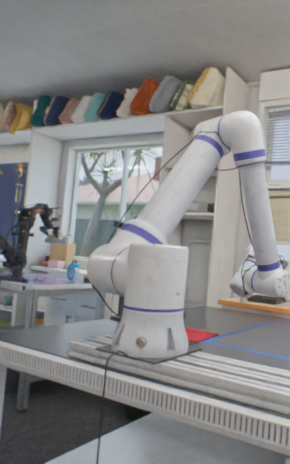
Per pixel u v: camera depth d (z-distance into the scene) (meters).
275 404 0.804
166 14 2.202
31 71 3.086
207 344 1.360
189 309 2.183
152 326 0.982
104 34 2.463
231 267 2.913
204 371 0.912
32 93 3.544
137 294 0.990
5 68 3.070
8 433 2.141
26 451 1.973
